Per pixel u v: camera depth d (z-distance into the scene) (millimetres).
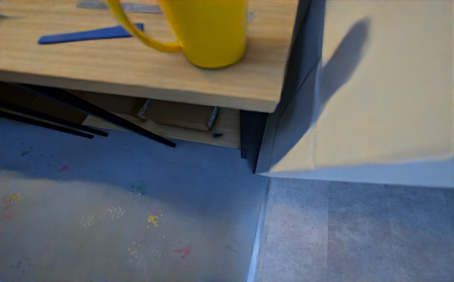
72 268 692
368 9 115
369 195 757
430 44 63
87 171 881
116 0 97
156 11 209
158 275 667
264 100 144
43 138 989
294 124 240
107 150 931
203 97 159
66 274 684
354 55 118
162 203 789
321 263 656
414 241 672
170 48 141
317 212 737
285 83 468
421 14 70
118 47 183
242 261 673
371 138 81
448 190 749
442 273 624
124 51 179
